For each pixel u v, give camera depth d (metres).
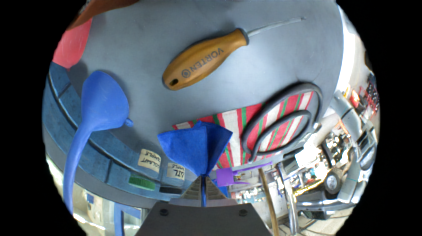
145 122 0.166
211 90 0.135
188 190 0.093
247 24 0.077
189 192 0.093
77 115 0.089
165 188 0.193
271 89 0.138
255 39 0.089
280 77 0.123
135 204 0.207
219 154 0.138
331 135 2.634
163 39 0.083
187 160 0.164
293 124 0.208
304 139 0.289
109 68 0.087
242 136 0.204
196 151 0.158
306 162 0.998
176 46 0.091
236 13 0.069
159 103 0.141
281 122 0.178
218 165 0.332
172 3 0.056
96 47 0.057
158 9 0.057
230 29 0.082
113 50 0.073
